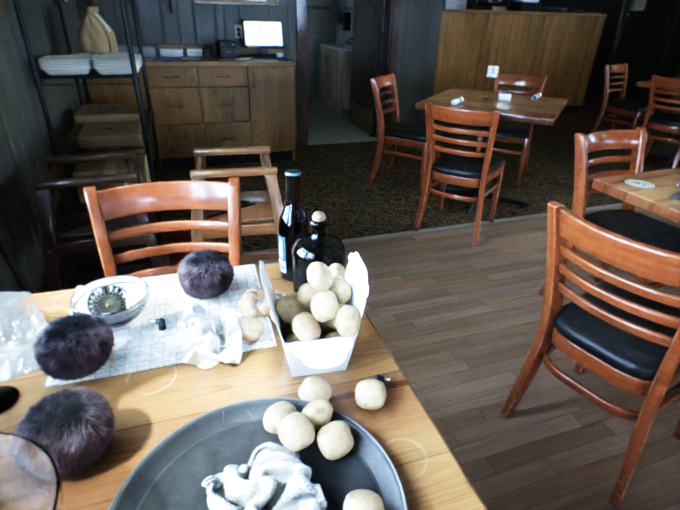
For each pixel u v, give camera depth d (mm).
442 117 2675
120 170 2539
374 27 4919
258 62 3918
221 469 625
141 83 3721
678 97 6516
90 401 625
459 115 2601
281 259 1054
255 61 3909
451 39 5921
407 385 782
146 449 656
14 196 1834
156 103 3822
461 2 5919
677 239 1991
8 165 1817
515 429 1653
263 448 622
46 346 714
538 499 1417
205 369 803
